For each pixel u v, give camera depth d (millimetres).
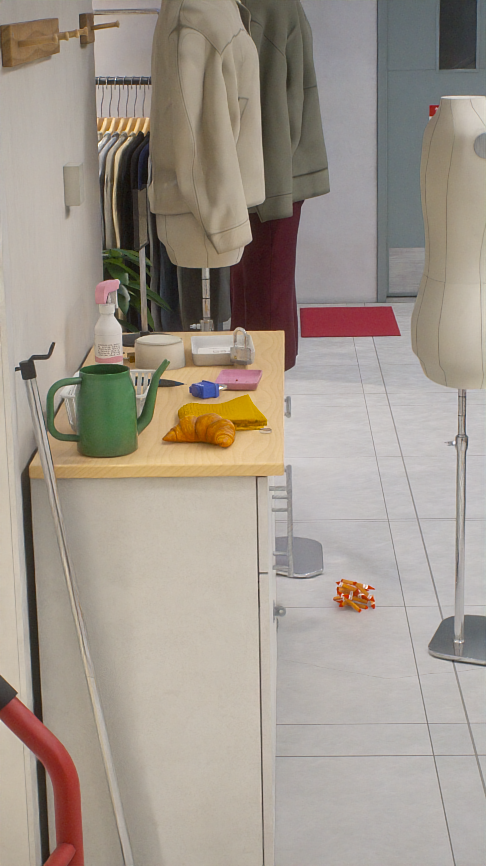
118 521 3065
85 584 3096
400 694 4279
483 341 4176
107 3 7755
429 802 3713
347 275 9484
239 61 4120
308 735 4056
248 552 3073
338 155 9319
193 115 4037
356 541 5458
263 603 3099
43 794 3300
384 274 9468
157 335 3831
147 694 3147
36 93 3324
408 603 4904
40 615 3113
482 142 4065
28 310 3187
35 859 3116
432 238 4241
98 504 3057
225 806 3201
